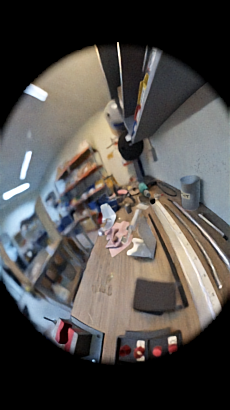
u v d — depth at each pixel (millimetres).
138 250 252
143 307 64
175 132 258
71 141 1830
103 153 1976
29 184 1813
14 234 998
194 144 180
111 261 264
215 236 109
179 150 295
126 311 106
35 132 683
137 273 187
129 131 520
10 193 854
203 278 70
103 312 113
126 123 493
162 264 172
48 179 2372
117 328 72
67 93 529
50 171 2235
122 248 296
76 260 1043
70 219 2351
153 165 812
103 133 1750
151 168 929
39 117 511
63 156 2019
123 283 177
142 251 241
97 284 196
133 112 421
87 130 1711
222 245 75
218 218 130
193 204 233
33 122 473
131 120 478
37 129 675
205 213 188
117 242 312
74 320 81
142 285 92
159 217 320
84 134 1758
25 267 1321
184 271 114
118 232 363
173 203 341
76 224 1201
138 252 245
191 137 178
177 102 116
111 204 612
